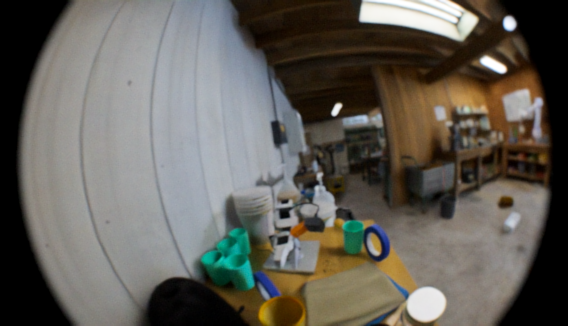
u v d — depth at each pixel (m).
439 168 1.487
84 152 0.112
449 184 1.455
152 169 0.297
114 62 0.152
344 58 1.834
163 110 0.341
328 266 0.400
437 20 0.471
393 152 2.159
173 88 0.375
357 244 0.421
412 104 1.994
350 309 0.206
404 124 2.071
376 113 4.822
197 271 0.353
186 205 0.395
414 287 0.197
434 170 1.513
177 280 0.185
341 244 0.502
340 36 1.389
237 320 0.175
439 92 1.794
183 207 0.382
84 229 0.084
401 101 2.042
